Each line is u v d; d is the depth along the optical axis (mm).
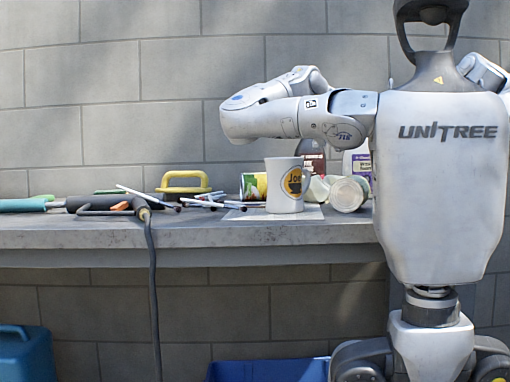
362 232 880
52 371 1295
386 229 672
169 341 1548
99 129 1478
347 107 688
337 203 1019
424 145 639
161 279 1526
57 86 1464
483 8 1431
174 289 1530
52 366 1299
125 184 1495
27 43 1450
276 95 818
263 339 1546
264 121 738
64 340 1551
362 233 880
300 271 1522
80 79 1462
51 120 1475
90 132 1479
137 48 1452
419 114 638
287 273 1522
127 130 1478
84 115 1474
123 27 1445
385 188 665
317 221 908
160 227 883
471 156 633
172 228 881
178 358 1554
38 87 1465
